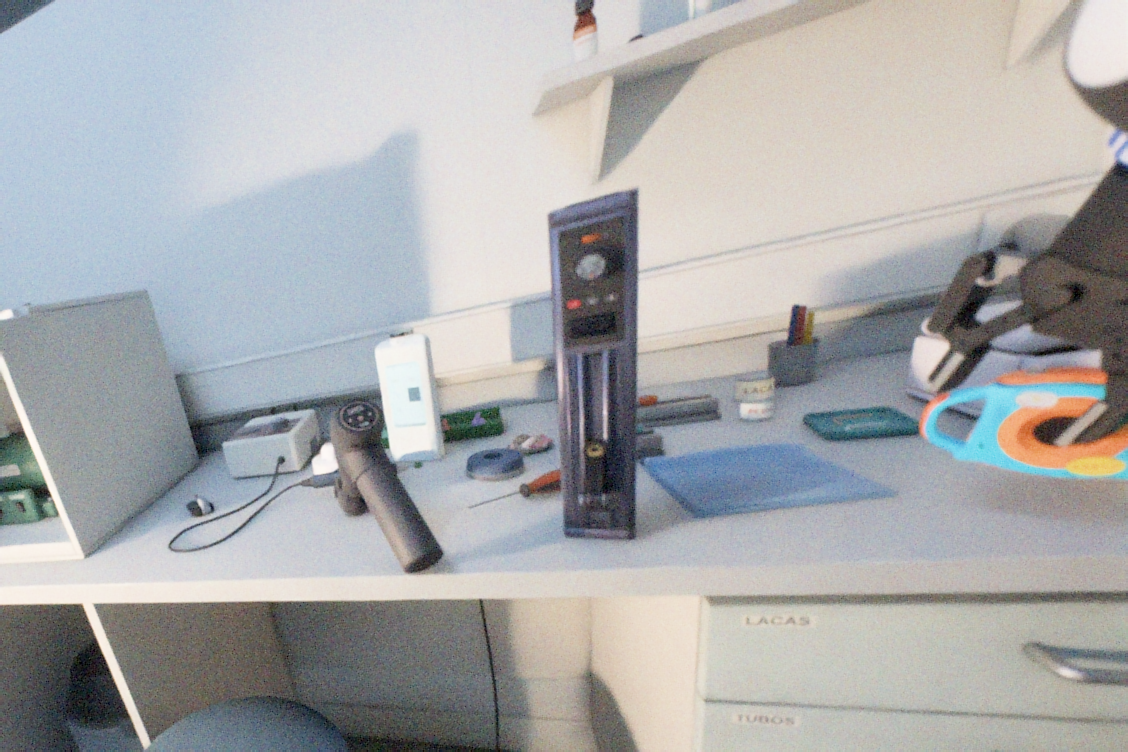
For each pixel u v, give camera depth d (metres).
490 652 1.219
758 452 0.592
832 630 0.455
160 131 1.022
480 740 1.364
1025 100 0.668
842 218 0.765
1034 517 0.414
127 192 1.092
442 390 1.034
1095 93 0.219
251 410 1.204
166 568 0.713
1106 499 0.413
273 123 0.953
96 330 0.886
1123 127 0.222
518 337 0.921
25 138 1.116
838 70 0.708
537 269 0.912
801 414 0.678
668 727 0.636
